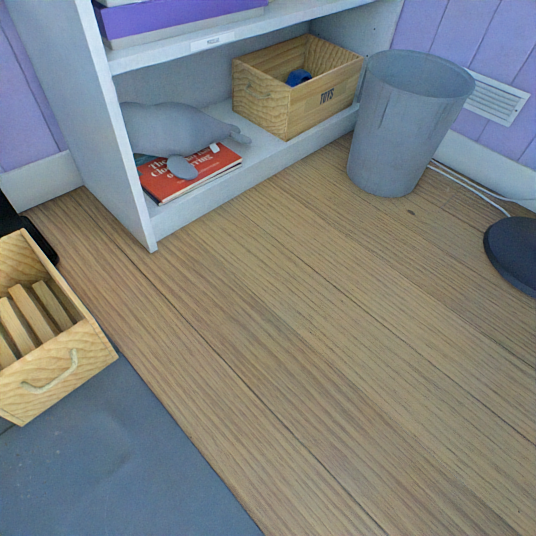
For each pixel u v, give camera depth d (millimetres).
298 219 837
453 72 809
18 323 567
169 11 497
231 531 457
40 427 514
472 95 882
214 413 552
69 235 750
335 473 513
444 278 760
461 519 490
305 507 484
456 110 736
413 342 657
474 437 560
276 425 548
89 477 481
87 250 730
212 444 524
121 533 447
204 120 734
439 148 1012
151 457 502
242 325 651
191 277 708
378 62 825
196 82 884
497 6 771
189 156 779
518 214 915
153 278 699
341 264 761
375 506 491
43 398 509
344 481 507
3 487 467
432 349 651
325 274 741
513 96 824
